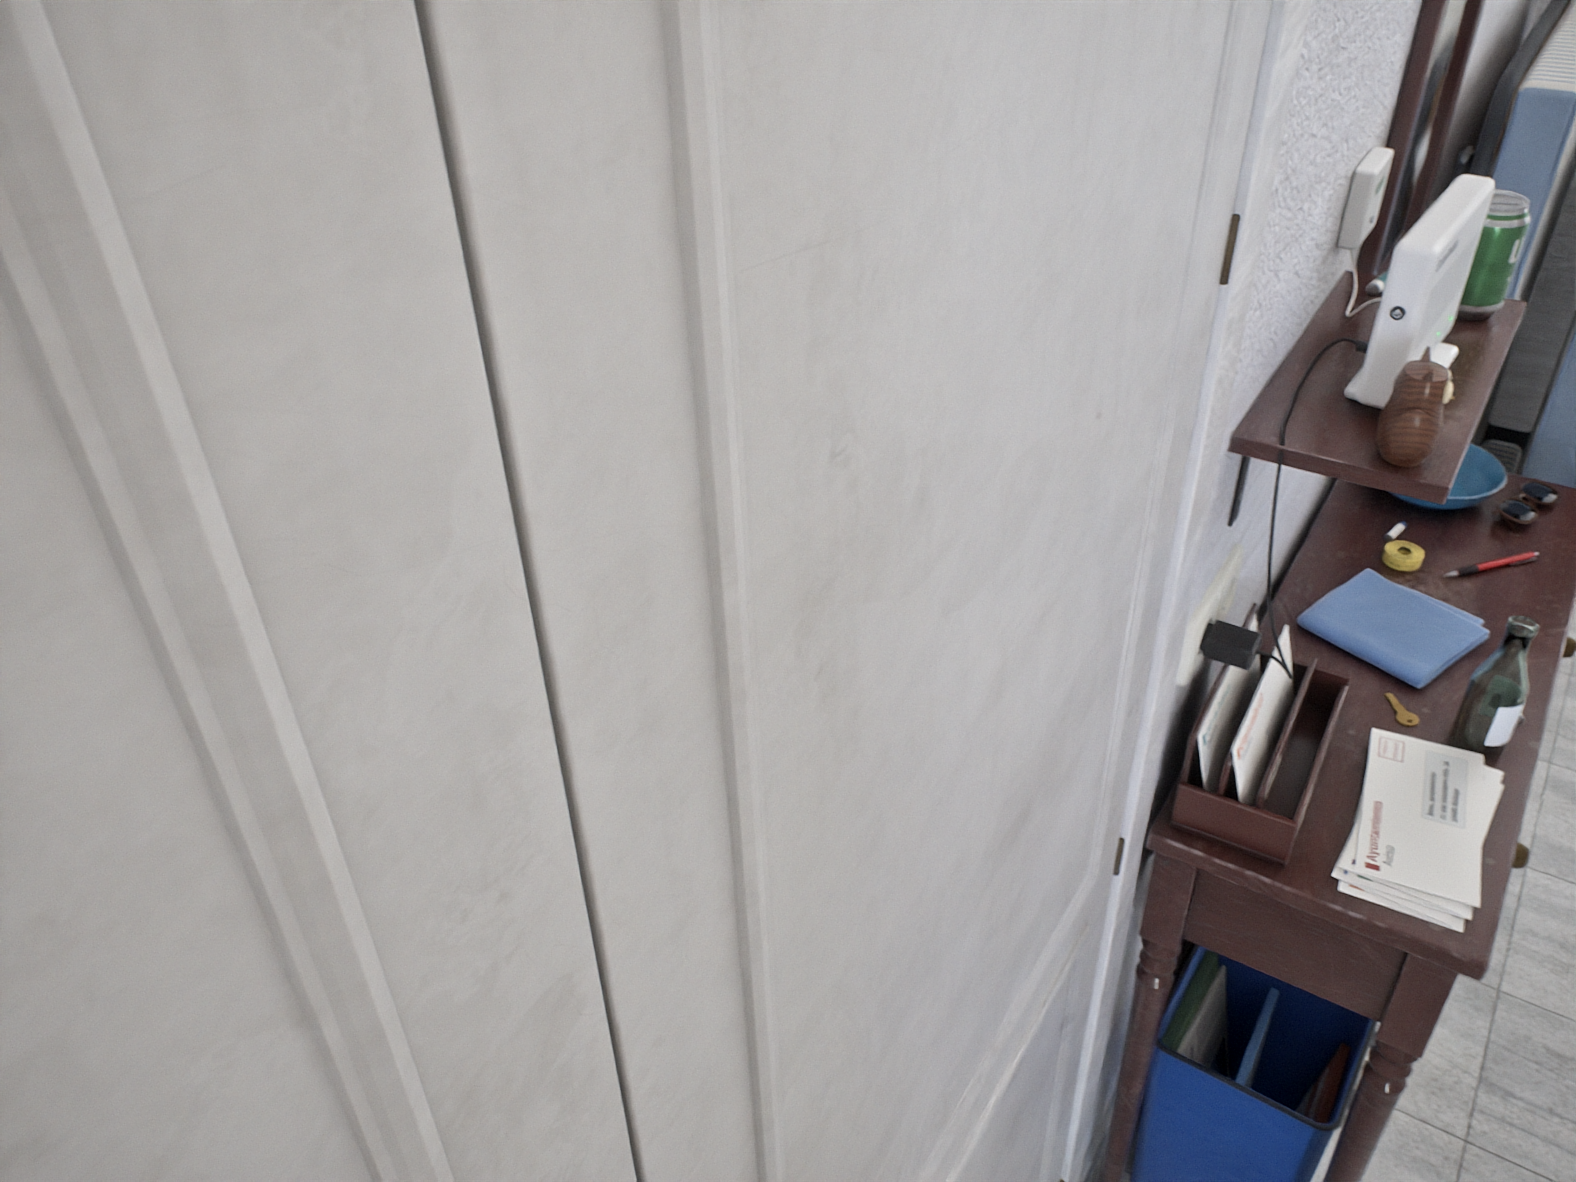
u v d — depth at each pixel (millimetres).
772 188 388
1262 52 838
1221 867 1303
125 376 223
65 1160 271
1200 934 1412
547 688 372
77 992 260
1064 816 1015
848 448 486
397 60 258
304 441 266
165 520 239
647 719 419
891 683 600
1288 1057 1840
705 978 519
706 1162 580
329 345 265
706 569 422
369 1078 344
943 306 522
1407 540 1734
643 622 399
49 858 245
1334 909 1253
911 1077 849
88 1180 277
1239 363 1088
